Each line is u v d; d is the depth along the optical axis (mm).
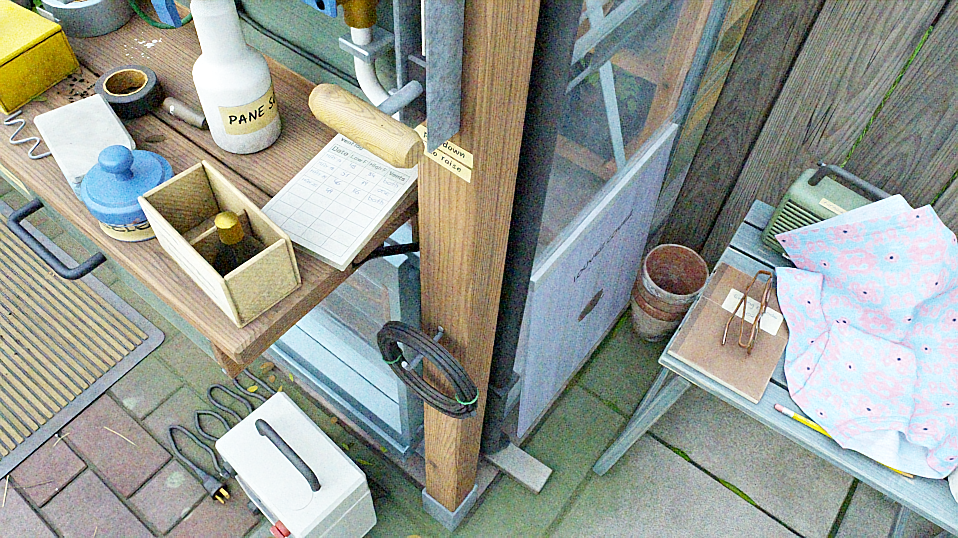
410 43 412
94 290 1433
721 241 1371
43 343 1352
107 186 526
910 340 918
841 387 871
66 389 1293
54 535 1142
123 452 1235
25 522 1151
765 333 908
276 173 601
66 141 562
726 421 1338
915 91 962
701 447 1303
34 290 1425
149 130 625
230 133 588
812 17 1003
